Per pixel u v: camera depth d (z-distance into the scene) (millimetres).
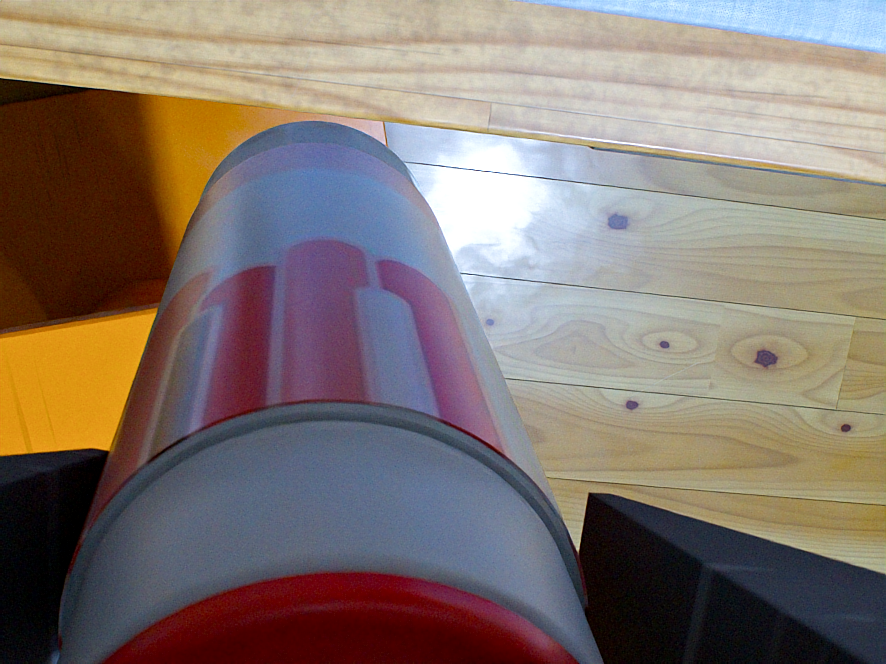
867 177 377
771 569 57
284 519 54
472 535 56
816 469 1343
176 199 1191
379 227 101
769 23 330
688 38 361
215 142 1180
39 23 343
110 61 348
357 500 55
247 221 103
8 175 1170
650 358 1291
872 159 376
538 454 1309
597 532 77
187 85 352
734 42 362
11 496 63
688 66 363
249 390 66
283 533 52
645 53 361
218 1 346
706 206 1252
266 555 51
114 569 57
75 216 1186
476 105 361
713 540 64
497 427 70
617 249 1256
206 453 63
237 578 50
